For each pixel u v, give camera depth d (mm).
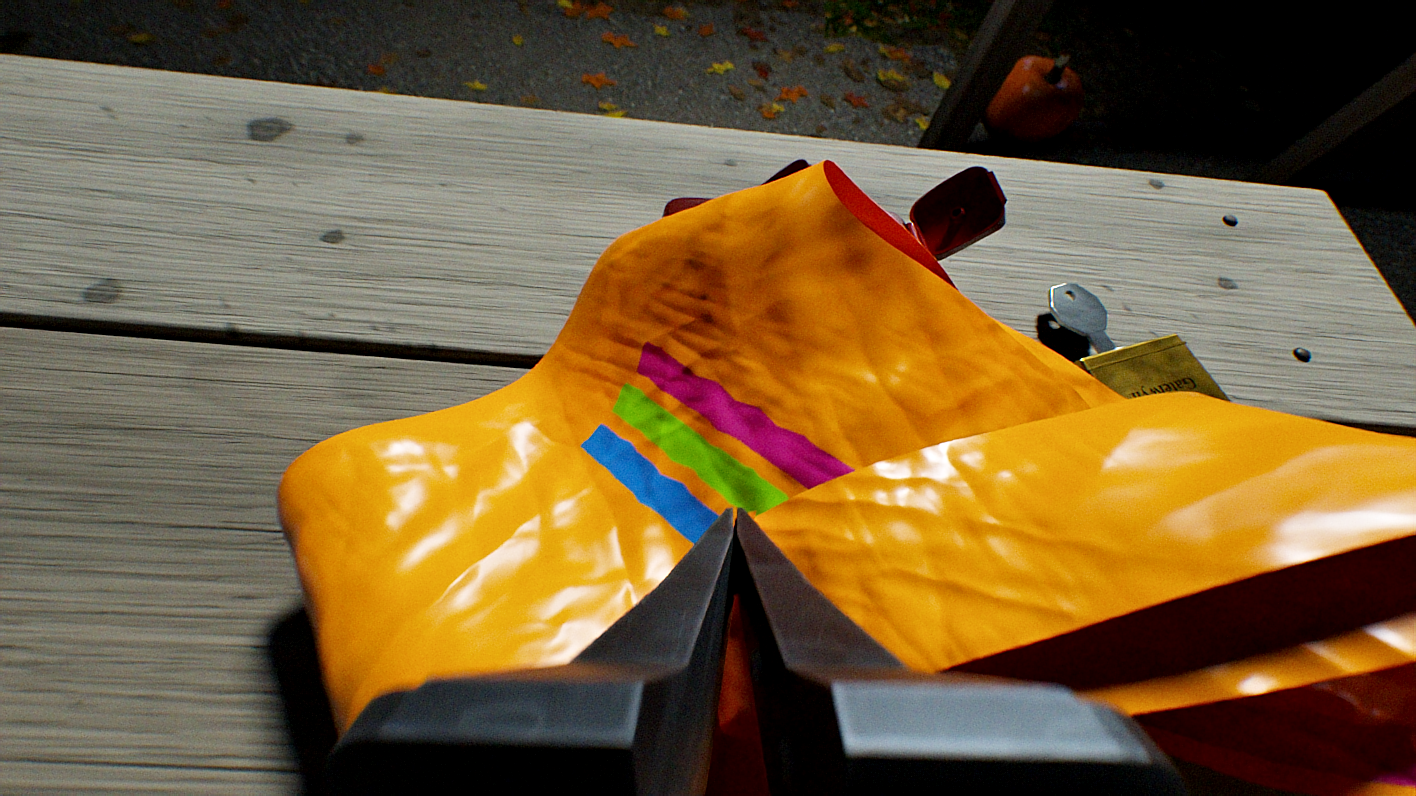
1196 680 86
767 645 78
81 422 165
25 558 147
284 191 213
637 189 229
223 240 200
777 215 141
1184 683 86
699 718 76
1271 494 88
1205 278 231
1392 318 229
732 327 146
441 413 154
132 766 128
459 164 227
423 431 143
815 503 123
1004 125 1463
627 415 159
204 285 190
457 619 112
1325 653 80
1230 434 104
